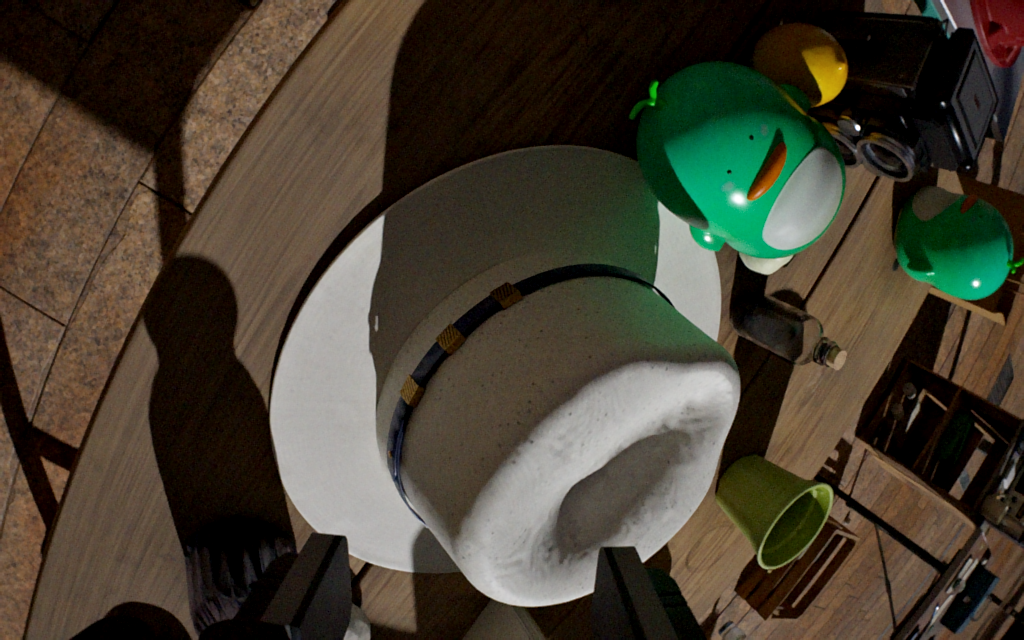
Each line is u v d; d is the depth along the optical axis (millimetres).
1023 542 1527
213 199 285
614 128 367
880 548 1871
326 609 99
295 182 301
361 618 396
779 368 522
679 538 551
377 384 359
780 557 507
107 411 293
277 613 85
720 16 369
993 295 808
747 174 299
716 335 459
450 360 320
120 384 292
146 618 345
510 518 275
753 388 515
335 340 338
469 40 311
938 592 1375
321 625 95
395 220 326
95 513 307
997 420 1804
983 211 448
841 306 535
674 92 314
